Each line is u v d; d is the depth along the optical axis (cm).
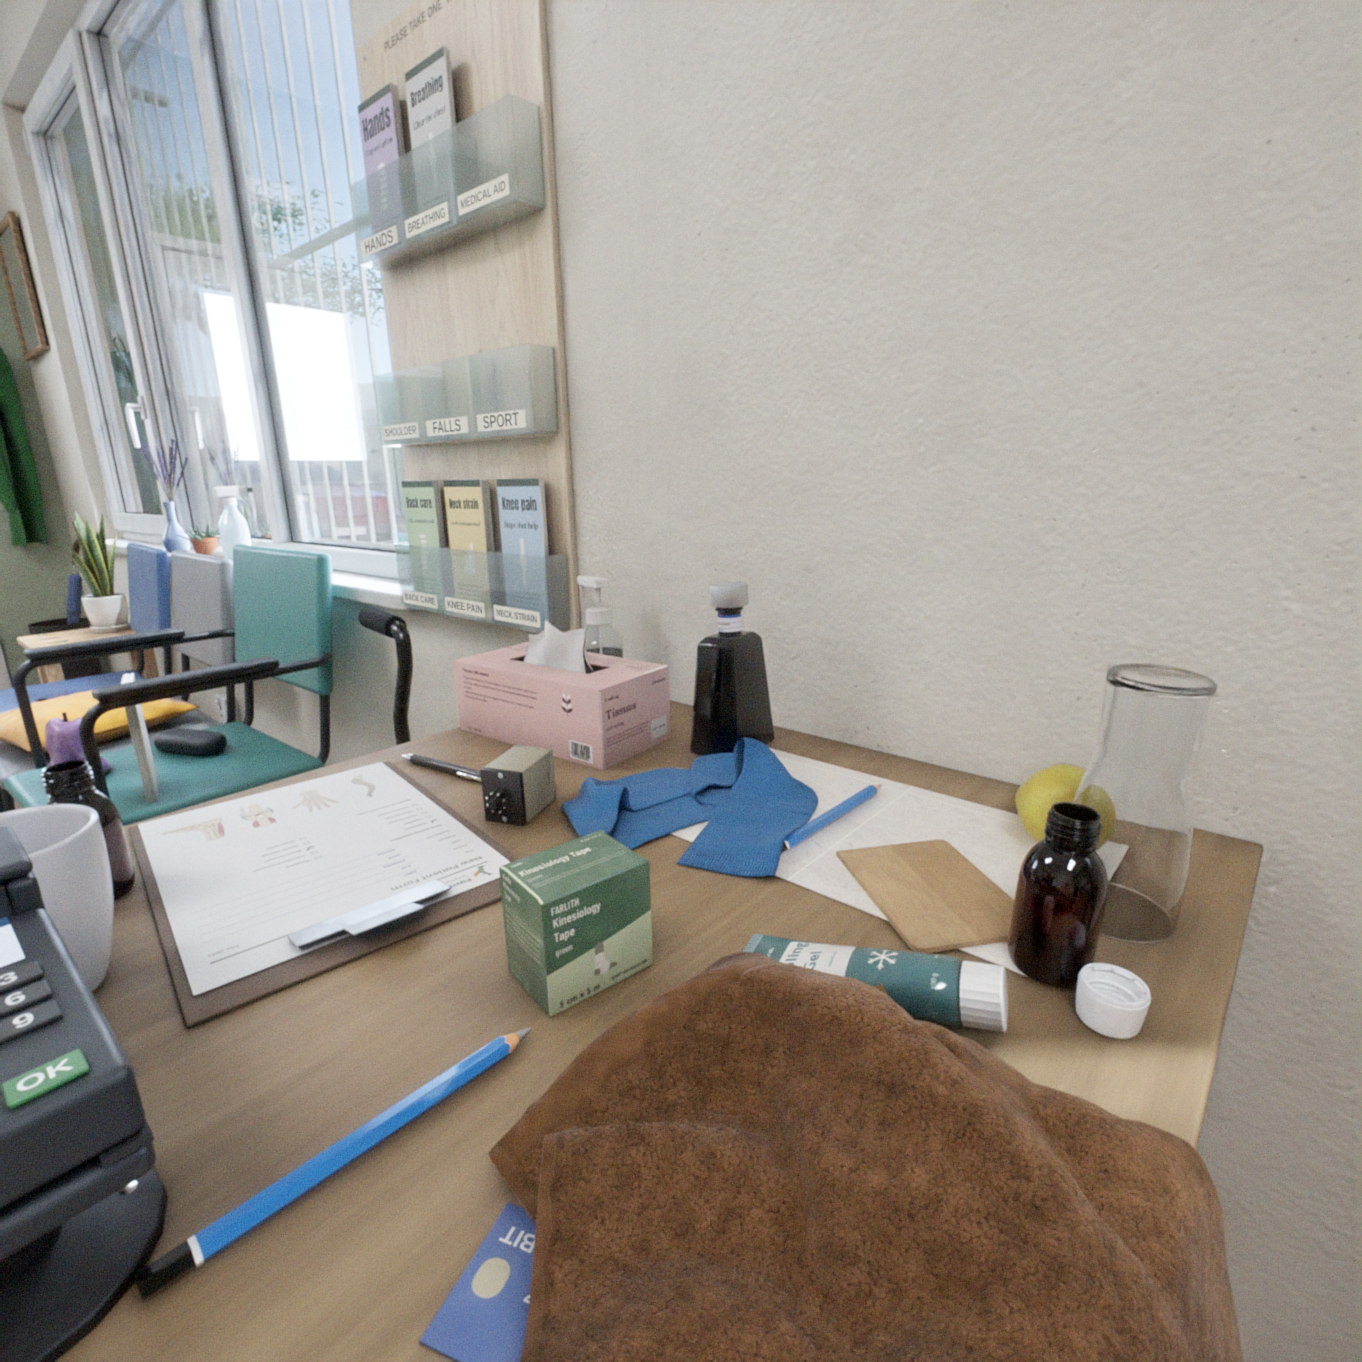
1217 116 50.6
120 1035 39.9
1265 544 53.8
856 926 48.2
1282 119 48.5
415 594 125.1
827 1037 31.6
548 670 80.4
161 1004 42.2
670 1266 26.9
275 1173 31.7
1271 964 59.2
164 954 46.7
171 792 131.0
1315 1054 58.5
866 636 76.9
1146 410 56.8
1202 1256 29.0
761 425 79.8
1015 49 57.4
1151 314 55.3
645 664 82.1
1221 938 46.2
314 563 139.9
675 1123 30.5
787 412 77.4
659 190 82.0
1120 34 53.0
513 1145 31.2
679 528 90.6
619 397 92.5
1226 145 50.6
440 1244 28.7
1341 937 55.8
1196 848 57.2
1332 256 48.4
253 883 54.1
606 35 82.2
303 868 56.1
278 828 62.7
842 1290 25.8
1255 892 58.9
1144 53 52.4
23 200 257.7
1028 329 60.9
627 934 42.8
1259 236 50.5
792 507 79.4
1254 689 56.1
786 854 57.2
